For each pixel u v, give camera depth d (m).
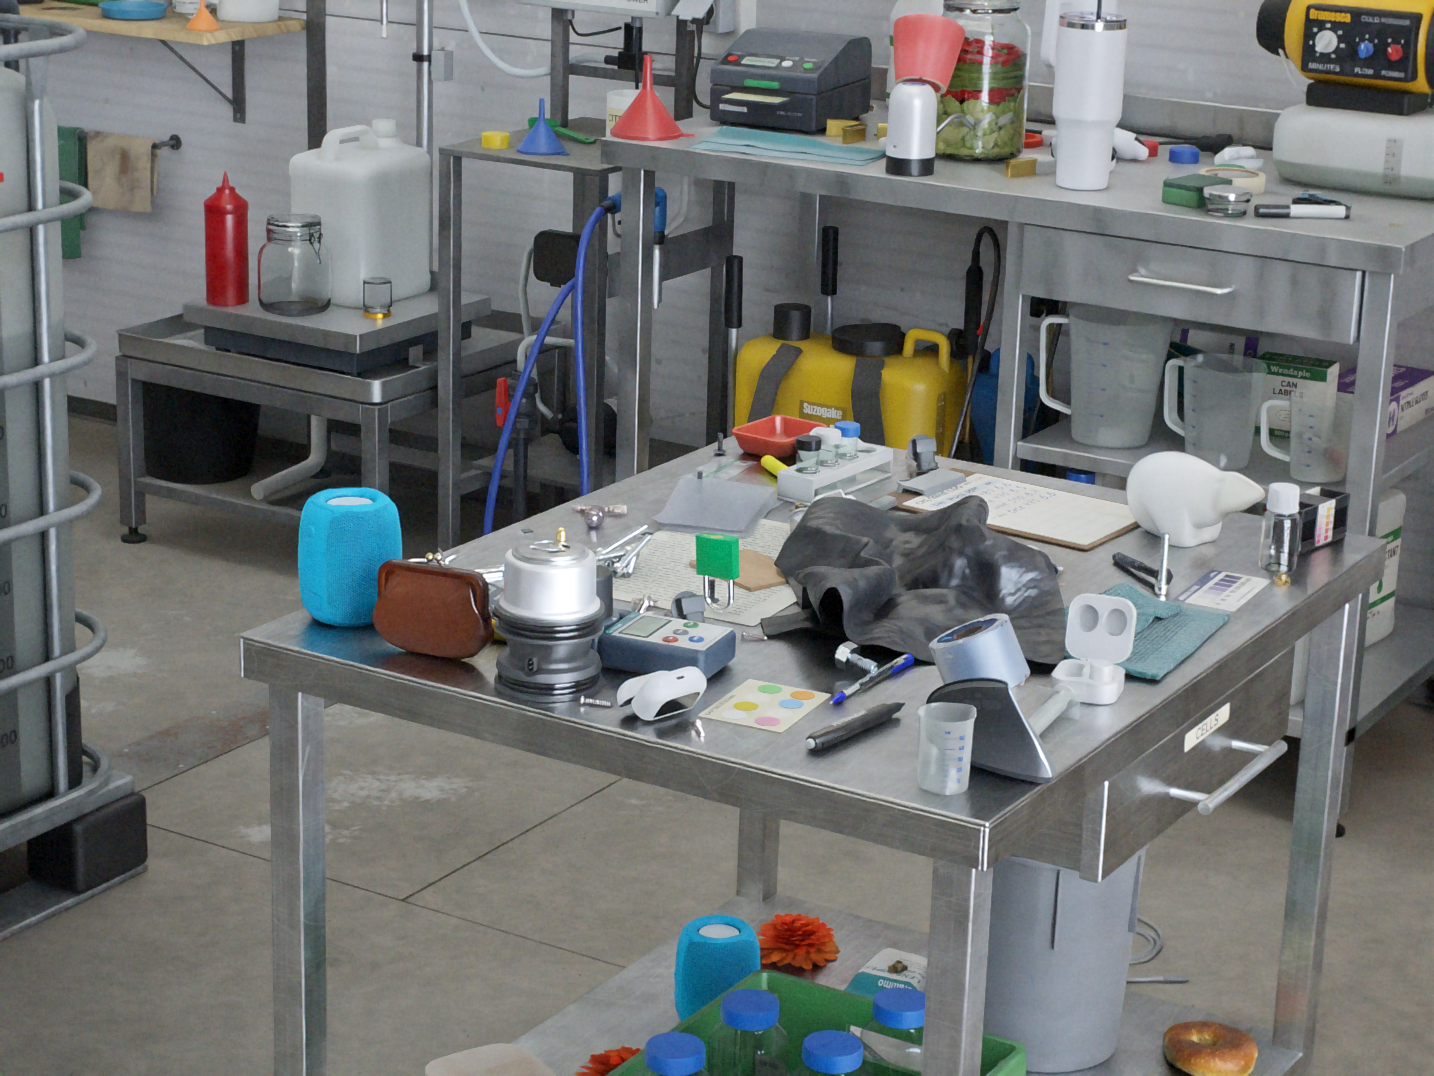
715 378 5.288
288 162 5.806
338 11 5.651
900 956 3.167
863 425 4.533
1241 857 4.166
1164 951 3.858
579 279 4.708
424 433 5.788
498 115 5.512
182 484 5.792
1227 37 4.722
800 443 2.962
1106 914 2.935
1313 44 4.286
